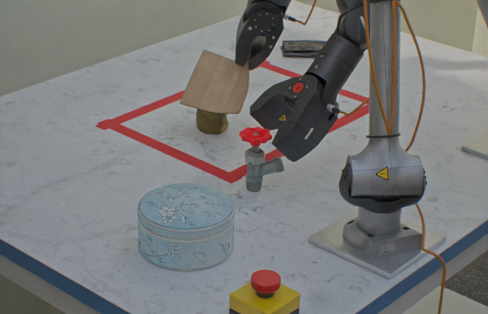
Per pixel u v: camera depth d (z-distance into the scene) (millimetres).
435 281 1671
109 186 1783
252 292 1416
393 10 1543
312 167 1870
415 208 1749
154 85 2179
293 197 1769
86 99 2104
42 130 1970
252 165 1759
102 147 1915
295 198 1767
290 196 1772
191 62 2300
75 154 1886
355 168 1566
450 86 2224
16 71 2321
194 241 1535
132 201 1740
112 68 2255
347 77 1764
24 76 2343
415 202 1592
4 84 2307
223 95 1905
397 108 1578
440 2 3658
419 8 3562
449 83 2239
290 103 1750
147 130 1985
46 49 2367
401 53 2389
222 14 2791
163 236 1537
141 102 2100
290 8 2647
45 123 1998
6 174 1810
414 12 3546
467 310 2574
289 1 1858
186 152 1907
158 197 1598
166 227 1531
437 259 1626
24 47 2317
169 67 2270
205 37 2442
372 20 1573
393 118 1554
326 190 1795
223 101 1898
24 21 2295
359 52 1760
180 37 2437
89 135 1958
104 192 1764
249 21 1855
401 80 2246
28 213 1694
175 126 2005
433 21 3663
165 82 2195
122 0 2498
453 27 3787
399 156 1577
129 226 1667
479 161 1913
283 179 1826
